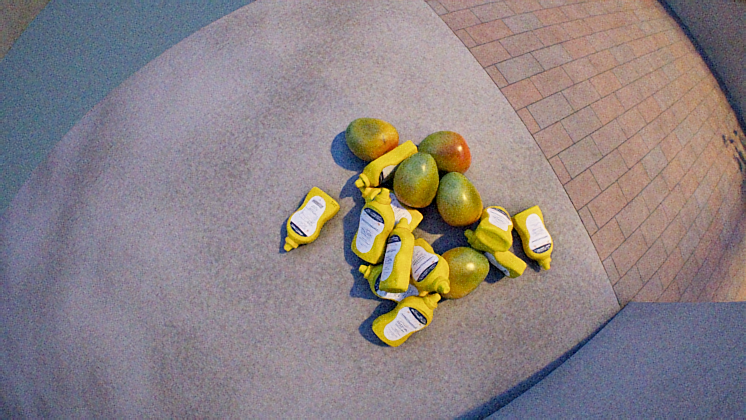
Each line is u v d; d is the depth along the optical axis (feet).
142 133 2.991
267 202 2.861
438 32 3.373
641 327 2.158
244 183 2.894
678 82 3.549
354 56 3.248
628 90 3.367
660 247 2.885
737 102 3.632
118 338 2.459
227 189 2.875
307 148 2.989
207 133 3.002
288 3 3.443
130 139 2.972
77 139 2.963
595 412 1.628
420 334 2.650
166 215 2.793
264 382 2.493
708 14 3.269
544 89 3.252
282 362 2.547
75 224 2.705
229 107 3.074
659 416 1.122
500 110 3.159
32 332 2.274
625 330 2.322
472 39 3.365
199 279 2.673
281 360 2.550
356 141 2.661
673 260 2.854
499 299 2.735
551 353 2.624
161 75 3.178
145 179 2.869
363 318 2.667
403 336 2.446
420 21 3.405
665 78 3.525
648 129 3.244
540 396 2.300
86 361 2.332
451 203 2.513
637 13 3.883
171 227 2.769
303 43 3.280
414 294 2.531
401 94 3.152
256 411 2.418
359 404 2.488
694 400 0.979
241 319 2.614
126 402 2.284
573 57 3.412
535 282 2.776
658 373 1.478
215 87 3.132
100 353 2.386
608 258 2.839
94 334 2.431
